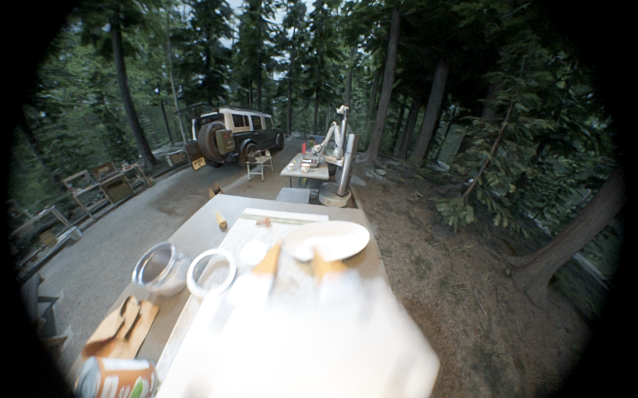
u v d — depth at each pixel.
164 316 0.094
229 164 3.688
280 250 0.087
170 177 2.572
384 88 3.271
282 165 3.761
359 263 0.307
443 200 1.542
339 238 0.371
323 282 0.056
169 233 1.058
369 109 6.108
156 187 1.970
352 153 1.487
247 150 2.859
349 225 0.384
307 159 1.798
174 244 0.248
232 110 2.132
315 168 1.544
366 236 0.347
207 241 0.297
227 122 2.063
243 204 0.485
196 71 3.282
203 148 1.453
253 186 2.443
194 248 0.263
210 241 0.300
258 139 3.549
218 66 3.977
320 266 0.071
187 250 0.249
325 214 0.486
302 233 0.361
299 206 0.515
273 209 0.480
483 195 0.949
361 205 1.995
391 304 0.203
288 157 4.696
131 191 1.349
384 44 2.508
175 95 2.863
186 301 0.143
